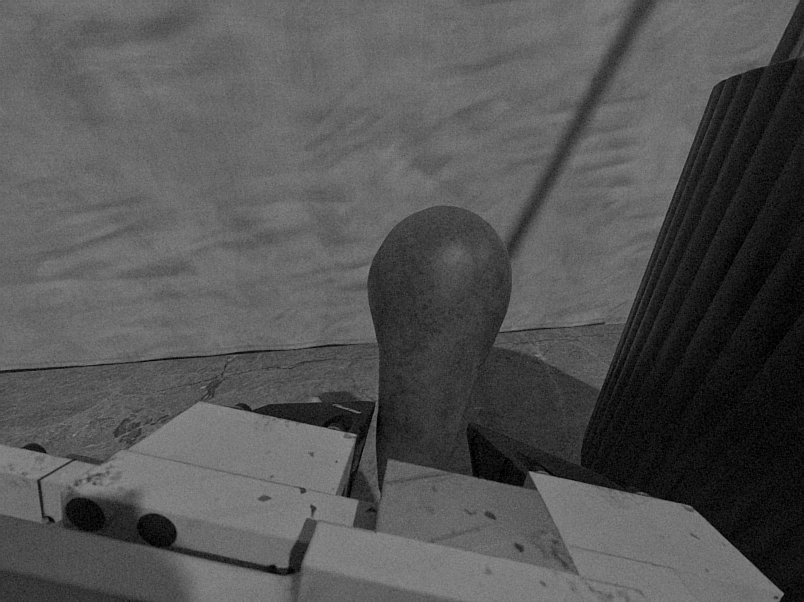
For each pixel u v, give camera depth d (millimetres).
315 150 347
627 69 346
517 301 488
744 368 120
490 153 372
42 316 400
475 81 333
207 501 50
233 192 356
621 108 365
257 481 56
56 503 60
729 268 123
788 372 107
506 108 350
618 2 315
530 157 380
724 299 125
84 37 276
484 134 361
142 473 53
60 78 289
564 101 353
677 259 152
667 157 405
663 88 359
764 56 357
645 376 172
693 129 391
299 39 298
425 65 320
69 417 360
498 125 357
